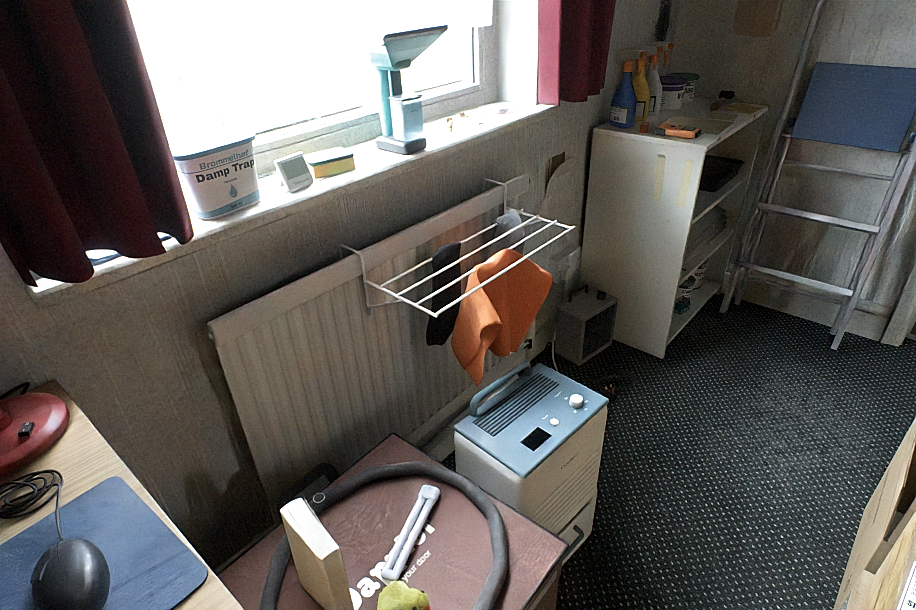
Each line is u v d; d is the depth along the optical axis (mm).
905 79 1625
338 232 1147
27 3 578
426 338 1245
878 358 1916
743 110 1839
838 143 1756
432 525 971
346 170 1108
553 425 1077
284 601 866
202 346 998
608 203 1839
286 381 1065
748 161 2009
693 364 1930
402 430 1413
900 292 1901
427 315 1323
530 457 1011
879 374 1846
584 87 1388
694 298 2194
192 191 890
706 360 1946
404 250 1184
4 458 653
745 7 1846
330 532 967
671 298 1834
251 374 997
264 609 833
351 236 1177
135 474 982
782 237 2078
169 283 914
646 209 1757
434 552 927
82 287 771
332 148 1136
